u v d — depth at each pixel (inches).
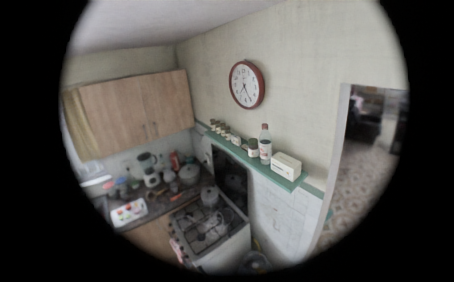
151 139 55.29
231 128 45.13
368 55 16.30
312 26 20.79
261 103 32.76
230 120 44.51
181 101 60.26
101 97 43.58
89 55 47.86
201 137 66.62
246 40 31.84
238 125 41.80
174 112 59.22
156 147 68.37
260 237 47.14
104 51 50.81
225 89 42.69
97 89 42.56
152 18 24.70
